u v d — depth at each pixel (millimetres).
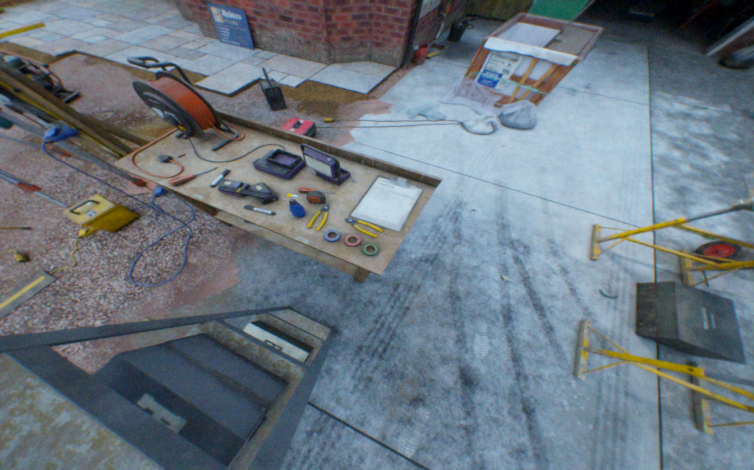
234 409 367
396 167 914
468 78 2544
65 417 212
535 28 2571
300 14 2578
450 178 2052
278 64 2989
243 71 2877
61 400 218
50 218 1756
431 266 1607
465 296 1501
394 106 2627
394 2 2413
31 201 1838
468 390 1236
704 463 1101
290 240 1438
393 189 915
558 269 1613
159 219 1774
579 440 1137
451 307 1462
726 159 2254
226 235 1701
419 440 1126
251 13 2799
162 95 777
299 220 834
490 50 2267
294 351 821
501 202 1919
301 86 2764
